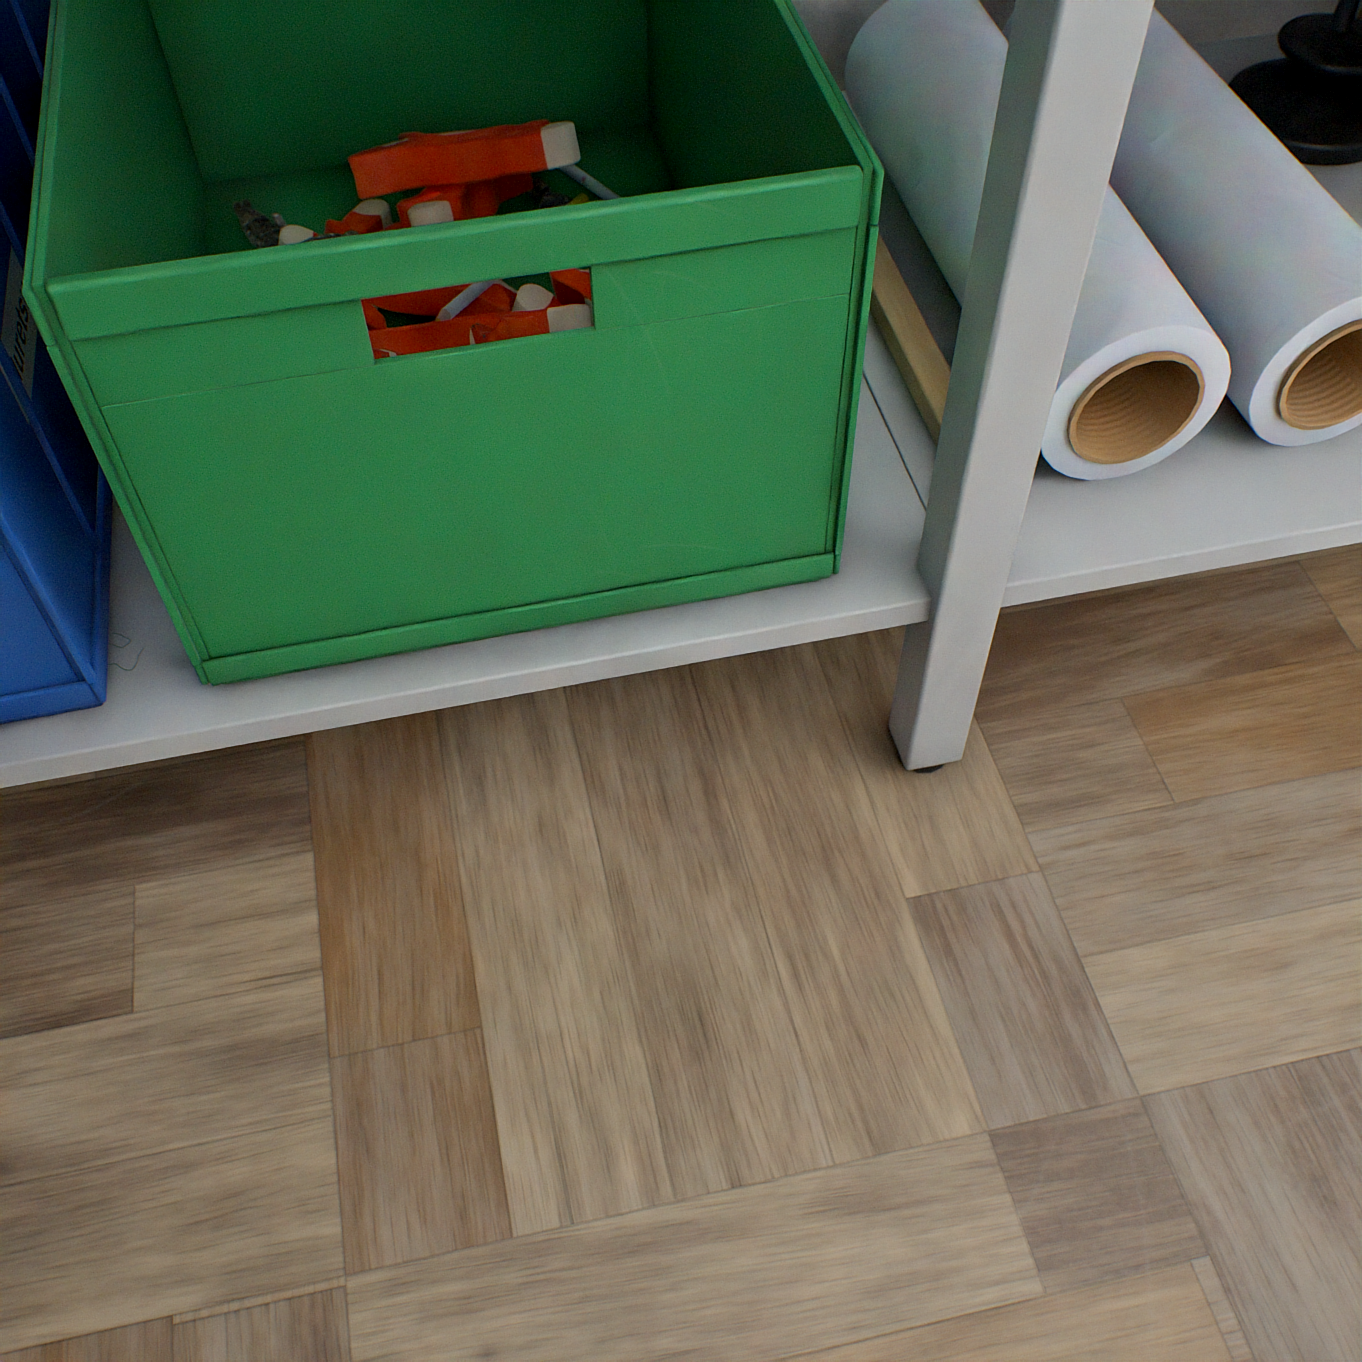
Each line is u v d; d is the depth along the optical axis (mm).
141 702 780
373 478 686
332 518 701
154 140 885
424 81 1040
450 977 868
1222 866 906
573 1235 773
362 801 947
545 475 709
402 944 882
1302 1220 772
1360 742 963
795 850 919
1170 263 898
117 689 786
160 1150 806
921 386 900
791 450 732
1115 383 890
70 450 799
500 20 1017
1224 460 882
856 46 1038
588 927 887
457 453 685
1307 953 868
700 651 808
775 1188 787
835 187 609
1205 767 953
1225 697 988
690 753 967
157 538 687
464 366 646
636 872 911
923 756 929
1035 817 931
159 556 696
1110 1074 824
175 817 942
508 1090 824
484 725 984
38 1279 764
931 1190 785
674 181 1048
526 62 1045
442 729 983
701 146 930
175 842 930
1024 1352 733
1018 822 929
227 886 909
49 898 906
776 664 1013
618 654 796
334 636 768
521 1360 735
